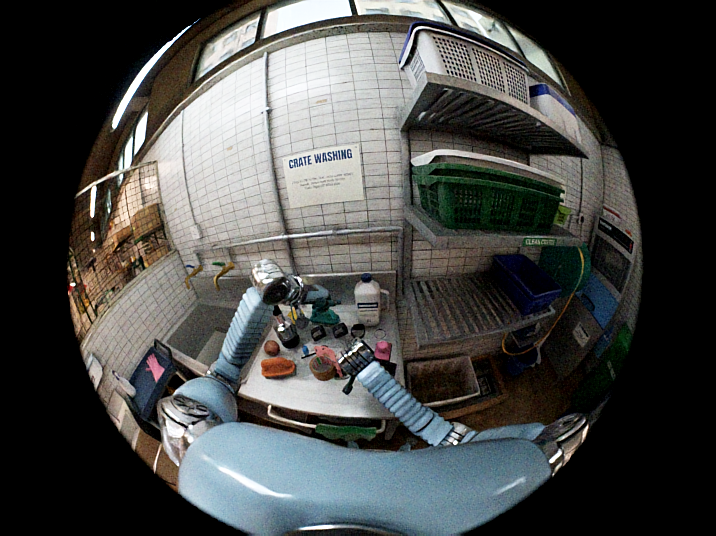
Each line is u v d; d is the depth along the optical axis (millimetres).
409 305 733
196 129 545
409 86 470
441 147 592
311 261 900
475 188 331
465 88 195
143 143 420
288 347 730
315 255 882
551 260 626
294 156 656
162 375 414
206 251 889
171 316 830
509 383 935
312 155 653
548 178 256
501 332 501
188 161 640
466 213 377
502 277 678
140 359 420
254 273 299
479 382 1071
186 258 981
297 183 714
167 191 724
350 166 669
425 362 1154
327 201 747
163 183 691
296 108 550
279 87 488
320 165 673
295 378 599
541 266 723
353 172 680
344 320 889
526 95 173
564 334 698
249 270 964
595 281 460
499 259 738
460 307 653
